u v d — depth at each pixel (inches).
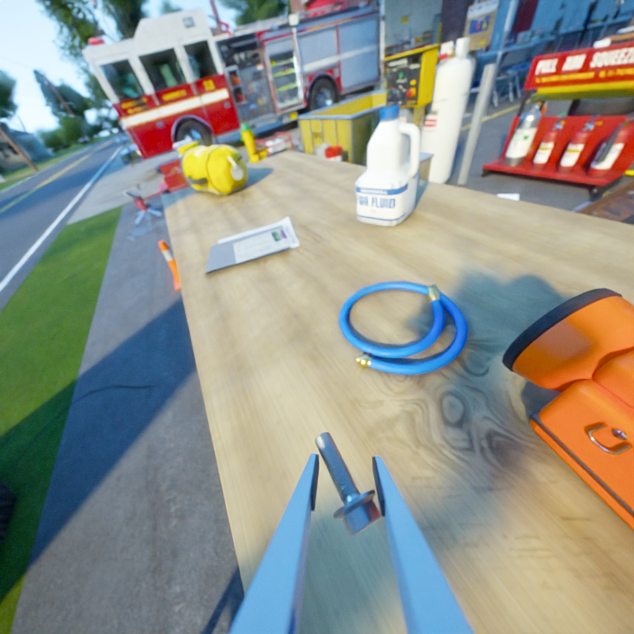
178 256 34.77
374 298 20.73
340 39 286.82
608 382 8.60
